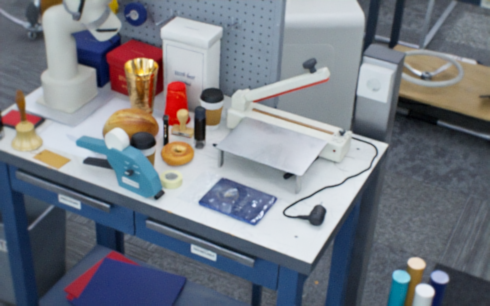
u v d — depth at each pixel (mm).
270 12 2142
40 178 2083
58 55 2144
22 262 2358
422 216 3370
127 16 2244
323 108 3107
